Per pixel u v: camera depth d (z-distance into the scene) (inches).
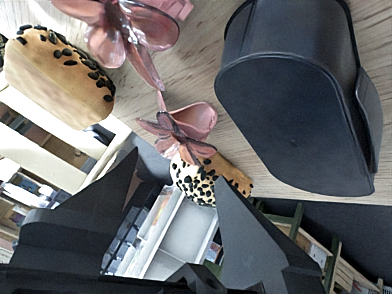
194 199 10.57
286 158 5.32
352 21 3.74
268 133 4.85
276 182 9.77
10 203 120.62
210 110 7.36
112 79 8.82
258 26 3.61
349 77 3.59
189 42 5.62
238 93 4.26
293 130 4.42
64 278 3.23
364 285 109.14
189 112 7.81
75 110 7.67
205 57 5.79
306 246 82.07
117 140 28.34
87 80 7.27
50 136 143.74
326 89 3.37
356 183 4.92
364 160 4.26
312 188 5.92
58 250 3.28
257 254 5.12
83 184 26.70
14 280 3.09
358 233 79.74
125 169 4.67
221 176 6.96
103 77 7.92
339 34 3.30
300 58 3.16
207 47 5.50
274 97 3.95
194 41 5.53
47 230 2.93
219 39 5.17
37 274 3.09
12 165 133.41
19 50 6.16
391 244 75.32
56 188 143.37
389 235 70.90
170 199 36.80
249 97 4.22
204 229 38.32
